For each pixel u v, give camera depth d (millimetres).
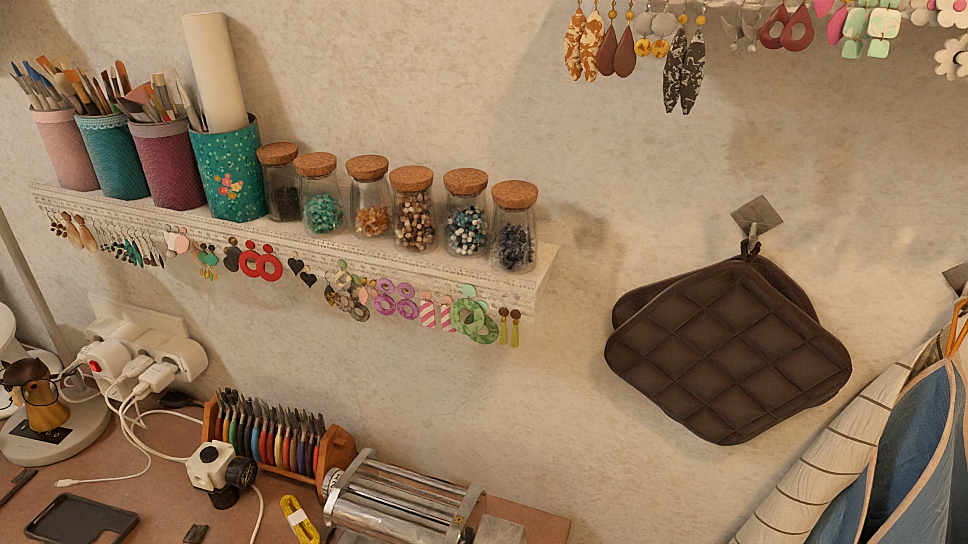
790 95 517
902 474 612
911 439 599
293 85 693
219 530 881
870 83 490
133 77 775
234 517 899
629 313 673
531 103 604
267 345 963
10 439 992
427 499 782
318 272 691
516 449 877
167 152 711
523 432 853
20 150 939
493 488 943
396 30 615
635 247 644
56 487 943
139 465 980
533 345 764
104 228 795
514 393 820
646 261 648
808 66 500
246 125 680
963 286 541
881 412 584
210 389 1093
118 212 767
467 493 783
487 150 648
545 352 763
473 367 822
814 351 599
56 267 1073
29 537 860
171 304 1001
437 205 705
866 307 587
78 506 909
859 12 384
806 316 587
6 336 937
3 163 973
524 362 784
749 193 572
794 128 529
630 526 875
